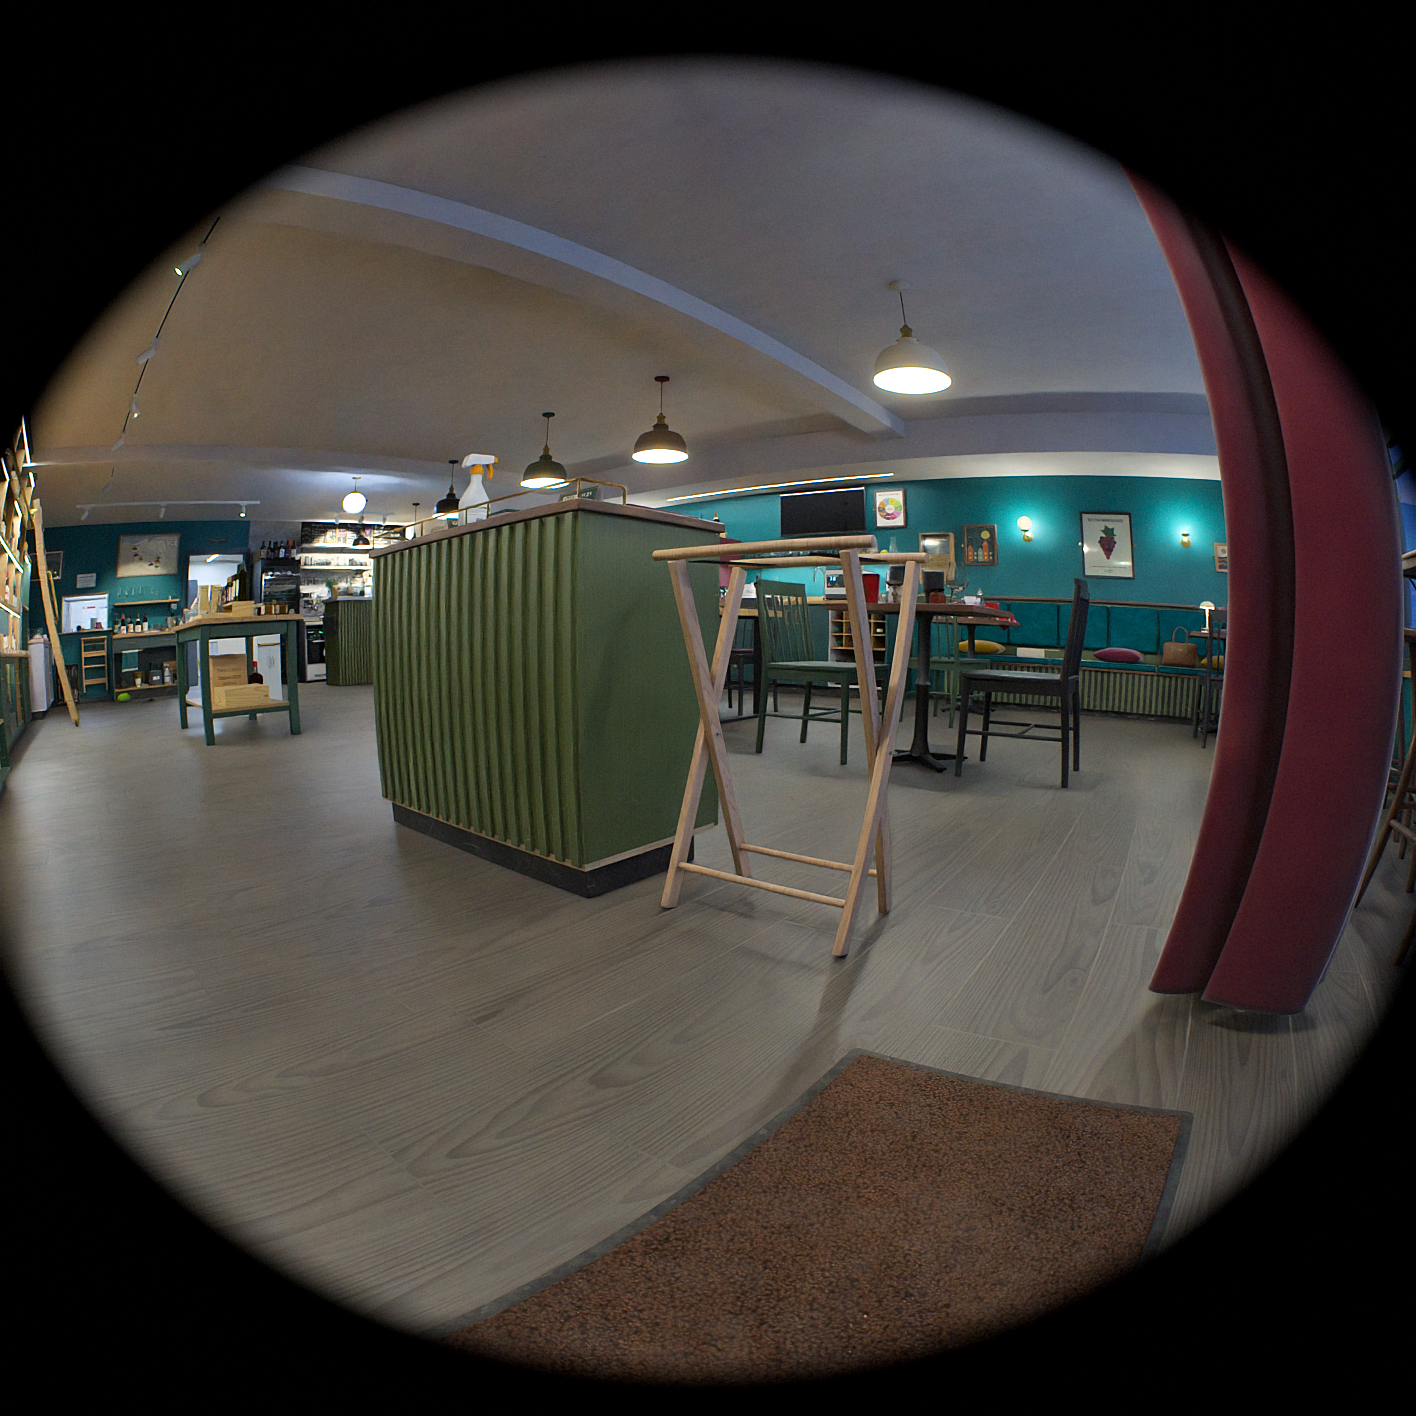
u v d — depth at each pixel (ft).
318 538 27.022
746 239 7.239
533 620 4.416
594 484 22.896
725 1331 1.053
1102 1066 2.257
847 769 9.105
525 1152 1.943
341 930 3.737
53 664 16.078
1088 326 8.485
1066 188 4.549
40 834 4.435
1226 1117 1.611
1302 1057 1.776
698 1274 1.320
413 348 10.422
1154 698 13.925
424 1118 2.063
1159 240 1.888
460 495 25.299
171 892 3.852
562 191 5.722
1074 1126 1.852
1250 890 2.220
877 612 9.544
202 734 11.638
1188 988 2.442
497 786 4.894
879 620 18.599
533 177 5.289
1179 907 2.488
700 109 4.034
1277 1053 1.896
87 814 5.390
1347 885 1.845
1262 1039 2.056
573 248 7.192
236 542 24.262
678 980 3.433
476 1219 1.522
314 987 2.973
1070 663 7.517
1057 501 16.081
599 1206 1.673
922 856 5.435
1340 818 1.866
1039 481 16.278
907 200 5.735
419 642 5.434
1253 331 1.886
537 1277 1.270
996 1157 1.774
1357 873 1.822
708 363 12.516
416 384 12.447
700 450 19.994
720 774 4.589
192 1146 1.454
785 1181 1.790
